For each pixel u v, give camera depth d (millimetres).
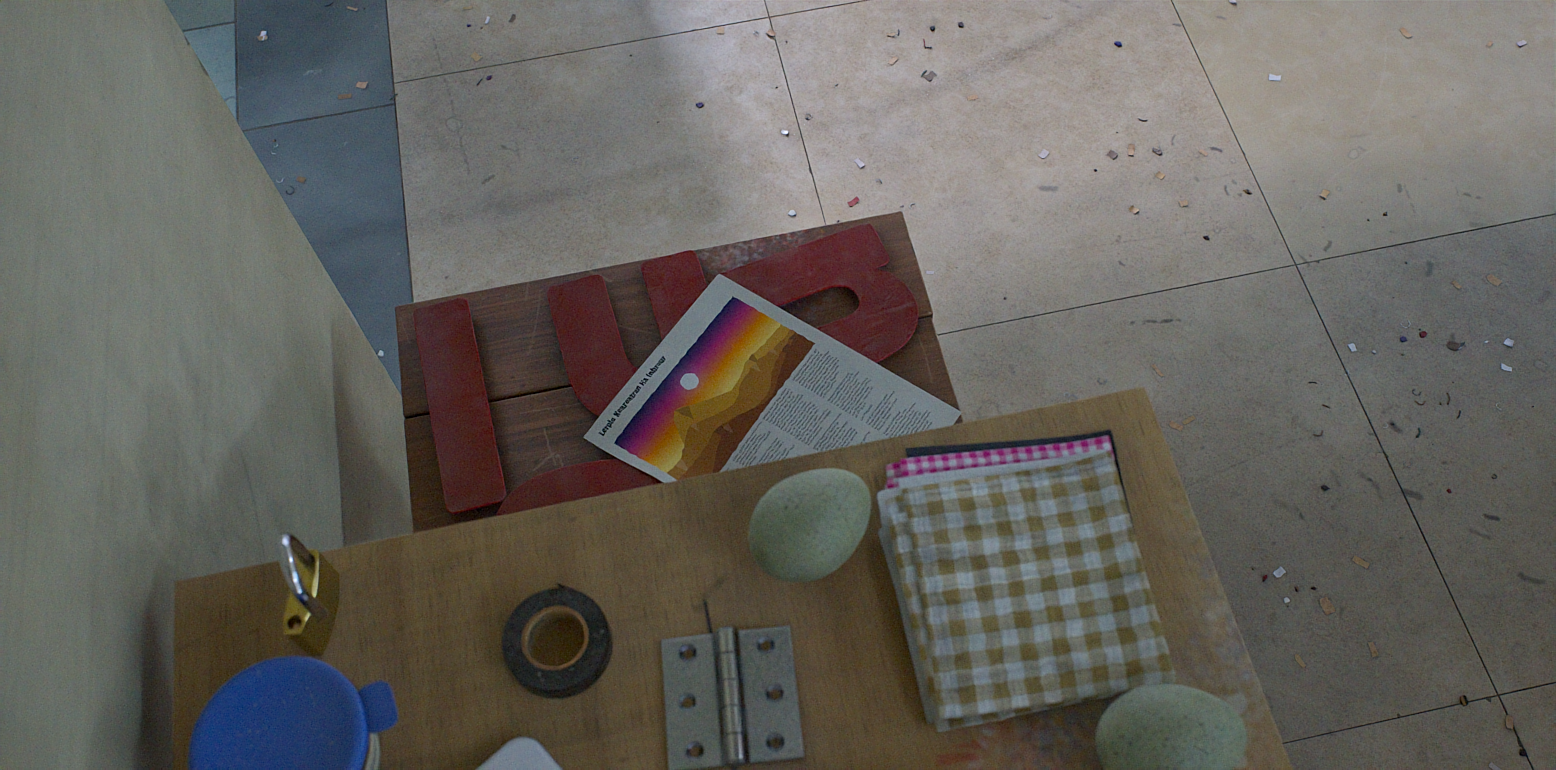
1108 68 1971
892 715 744
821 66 1987
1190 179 1872
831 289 1328
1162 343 1748
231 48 2035
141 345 867
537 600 763
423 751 742
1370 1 2020
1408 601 1574
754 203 1872
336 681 697
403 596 785
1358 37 1987
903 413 1246
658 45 2016
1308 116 1919
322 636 763
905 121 1934
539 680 741
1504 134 1895
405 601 784
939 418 1242
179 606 786
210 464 947
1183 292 1784
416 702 755
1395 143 1892
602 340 1293
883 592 778
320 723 688
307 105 1978
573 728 746
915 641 749
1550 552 1598
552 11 2054
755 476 816
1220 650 757
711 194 1881
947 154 1904
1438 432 1677
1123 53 1984
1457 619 1562
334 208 1887
